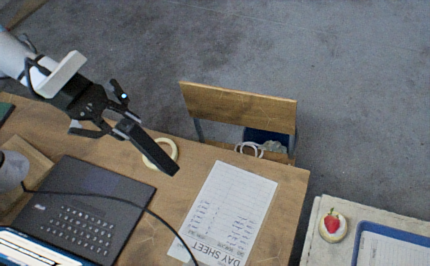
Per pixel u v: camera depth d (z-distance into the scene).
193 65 2.270
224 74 2.232
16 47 0.617
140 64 2.269
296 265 1.613
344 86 2.192
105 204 1.016
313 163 1.898
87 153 1.125
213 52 2.335
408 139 1.988
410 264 0.920
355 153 1.935
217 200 1.041
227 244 0.972
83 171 1.071
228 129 2.009
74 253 0.935
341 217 0.949
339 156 1.923
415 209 1.766
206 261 0.947
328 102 2.123
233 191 1.057
